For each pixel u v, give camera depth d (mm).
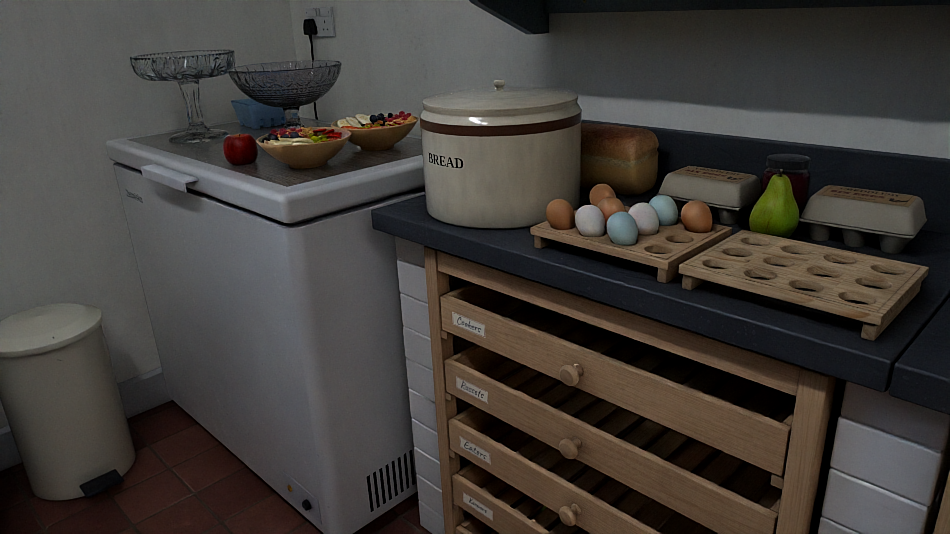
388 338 1495
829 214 1014
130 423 2095
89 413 1734
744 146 1242
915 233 963
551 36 1505
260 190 1294
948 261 949
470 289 1312
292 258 1291
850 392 799
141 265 1956
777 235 1024
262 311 1447
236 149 1463
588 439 1102
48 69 1770
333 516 1514
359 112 2092
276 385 1508
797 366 815
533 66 1565
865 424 801
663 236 994
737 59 1231
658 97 1364
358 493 1540
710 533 1141
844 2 1067
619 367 1011
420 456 1538
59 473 1735
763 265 875
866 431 799
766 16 1175
